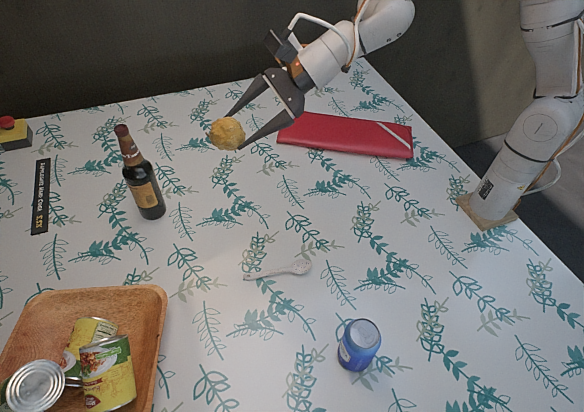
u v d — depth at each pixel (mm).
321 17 1446
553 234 2091
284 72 685
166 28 1257
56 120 1186
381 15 612
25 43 1138
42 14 1102
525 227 967
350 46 639
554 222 2145
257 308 805
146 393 645
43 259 868
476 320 803
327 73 654
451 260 897
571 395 717
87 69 1257
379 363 740
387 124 1166
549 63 726
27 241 898
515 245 930
